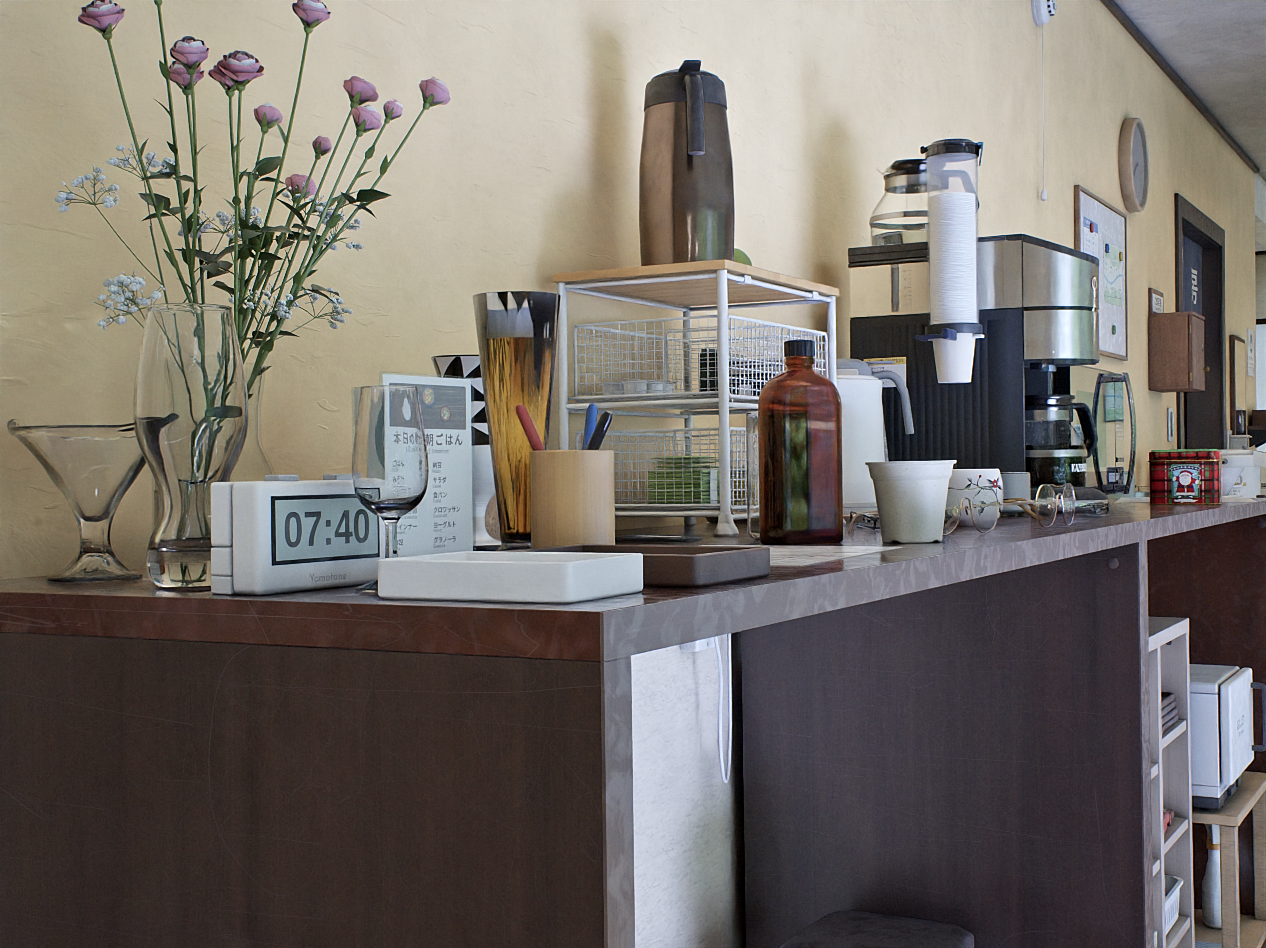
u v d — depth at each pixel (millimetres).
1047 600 2270
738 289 2115
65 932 1103
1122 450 3252
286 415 1607
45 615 1110
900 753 2375
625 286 2063
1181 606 3642
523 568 964
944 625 2342
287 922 1010
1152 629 2907
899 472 1647
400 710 967
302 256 1631
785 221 2733
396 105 1406
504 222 1962
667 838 2325
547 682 917
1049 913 2273
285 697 1009
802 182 2801
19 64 1325
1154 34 5350
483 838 939
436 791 955
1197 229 6346
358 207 1403
